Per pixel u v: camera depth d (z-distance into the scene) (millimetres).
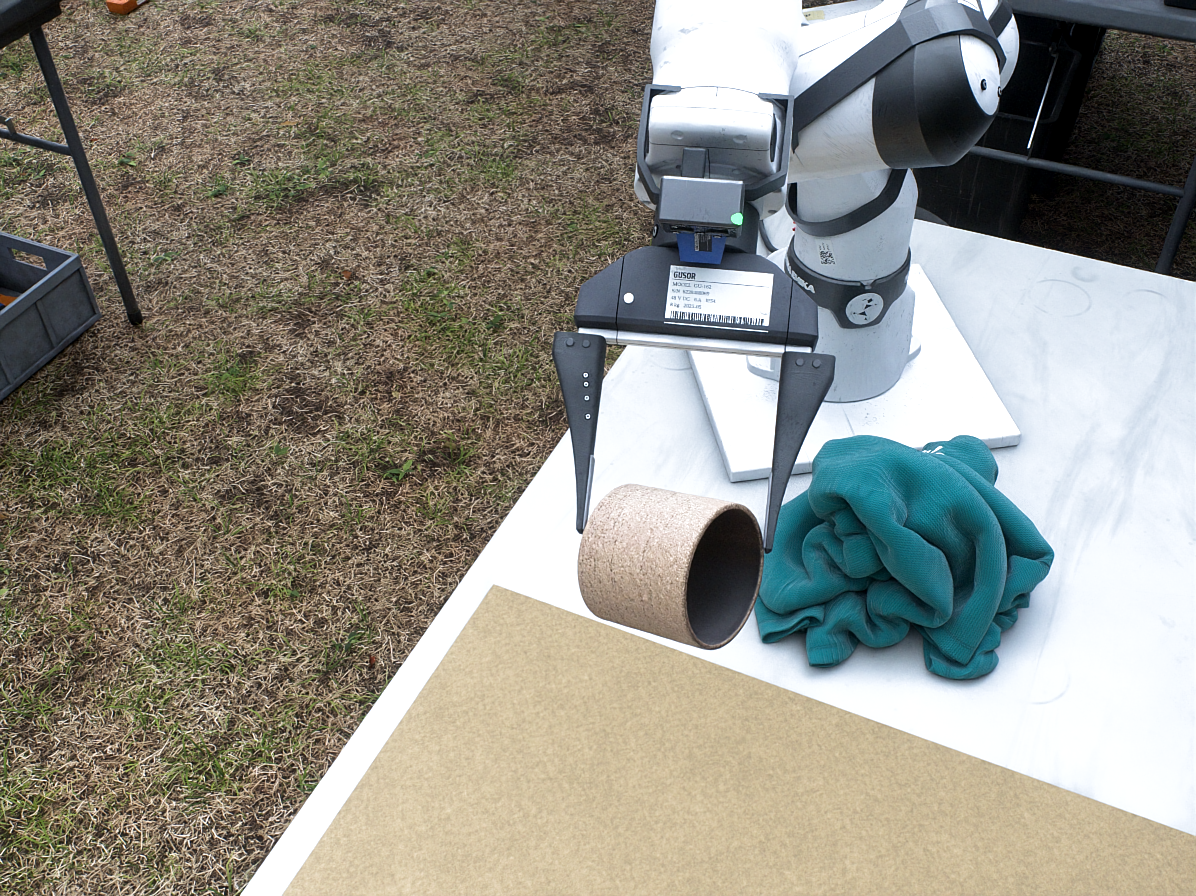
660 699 1028
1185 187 2163
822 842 933
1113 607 1091
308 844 943
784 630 1065
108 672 1975
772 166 675
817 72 744
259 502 2236
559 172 3019
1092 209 2861
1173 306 1397
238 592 2086
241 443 2350
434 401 2425
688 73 695
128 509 2232
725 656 1061
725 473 1220
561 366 695
